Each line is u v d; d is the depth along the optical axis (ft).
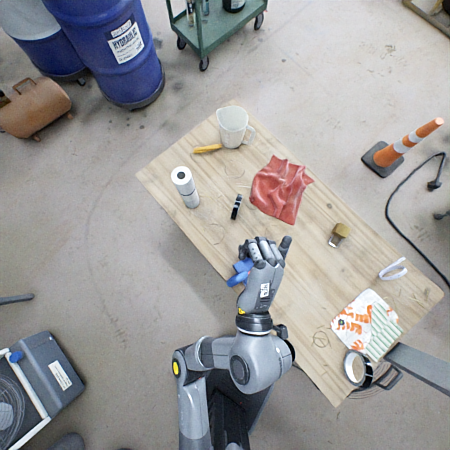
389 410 4.803
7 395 4.110
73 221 5.777
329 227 2.766
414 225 5.590
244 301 1.117
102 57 4.717
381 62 6.570
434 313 5.172
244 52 6.755
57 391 4.191
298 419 4.789
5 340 5.223
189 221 2.815
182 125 6.294
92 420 4.859
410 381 4.905
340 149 6.051
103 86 5.611
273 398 4.872
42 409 4.004
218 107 6.391
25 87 5.503
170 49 6.828
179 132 6.250
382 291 2.600
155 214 5.775
